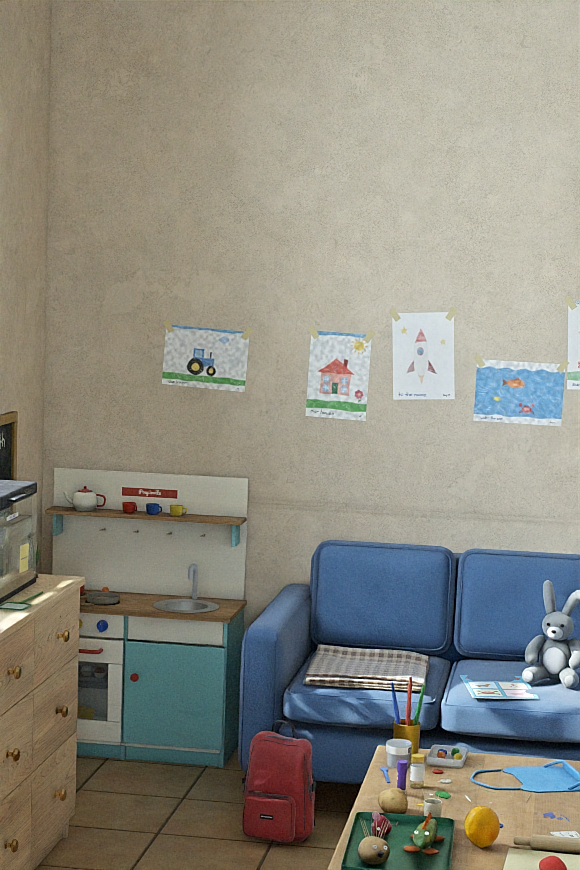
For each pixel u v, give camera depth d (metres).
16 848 4.552
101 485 6.233
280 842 5.238
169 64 6.074
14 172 5.811
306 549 6.166
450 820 3.888
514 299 5.962
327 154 6.017
